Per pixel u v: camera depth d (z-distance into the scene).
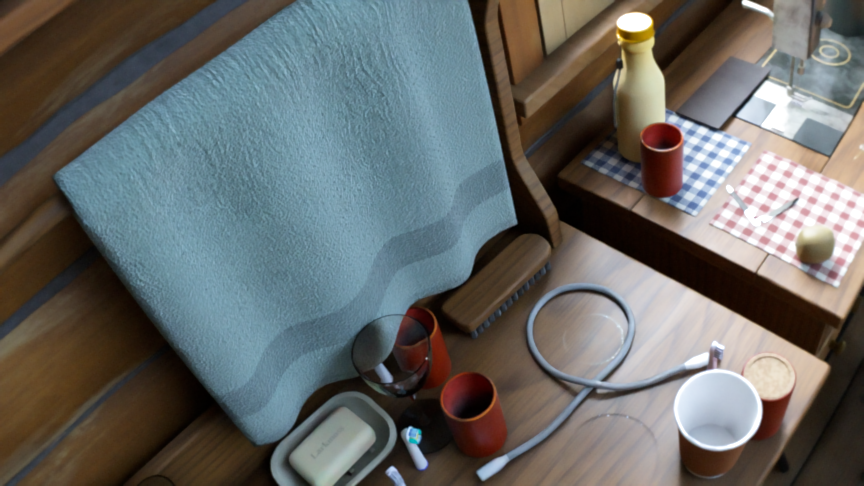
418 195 0.656
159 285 0.493
